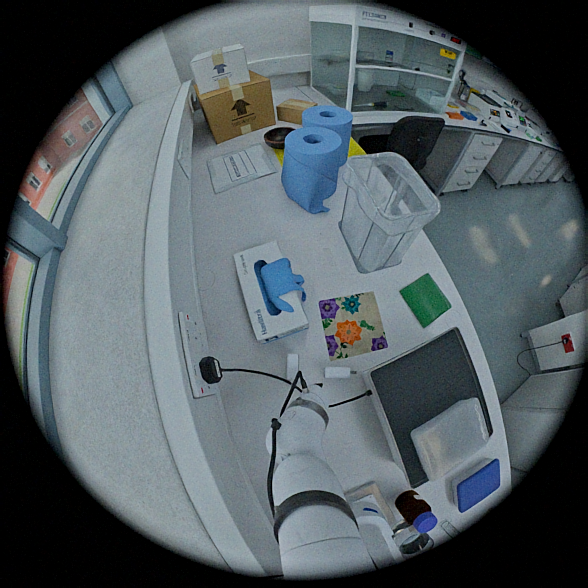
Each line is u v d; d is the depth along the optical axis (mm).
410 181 1291
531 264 1550
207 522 190
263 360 538
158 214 407
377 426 460
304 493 155
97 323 314
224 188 768
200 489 216
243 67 638
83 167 514
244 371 511
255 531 219
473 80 1092
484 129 1021
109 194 457
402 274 609
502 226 1733
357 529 120
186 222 508
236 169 804
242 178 779
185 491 211
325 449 446
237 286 617
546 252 1597
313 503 139
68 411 243
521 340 1288
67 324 315
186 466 231
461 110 1128
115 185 470
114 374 279
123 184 465
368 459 428
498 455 367
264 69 976
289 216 701
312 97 1087
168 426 255
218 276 632
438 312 554
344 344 544
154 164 481
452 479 368
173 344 303
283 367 530
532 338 1143
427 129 926
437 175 1739
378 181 754
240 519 212
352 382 508
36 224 286
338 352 537
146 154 513
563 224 1773
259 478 419
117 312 321
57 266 376
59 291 348
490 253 1614
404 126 922
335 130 614
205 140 937
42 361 259
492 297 1457
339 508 141
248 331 568
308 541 101
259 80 712
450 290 582
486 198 1884
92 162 543
